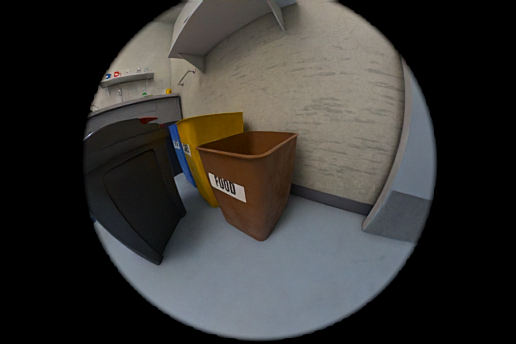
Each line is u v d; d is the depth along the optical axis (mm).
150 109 844
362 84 235
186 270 228
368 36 119
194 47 455
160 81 1104
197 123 364
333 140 388
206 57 608
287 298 165
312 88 357
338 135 368
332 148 401
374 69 179
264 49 380
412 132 118
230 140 443
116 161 148
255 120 584
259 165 210
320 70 305
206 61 625
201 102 844
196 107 926
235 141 469
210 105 777
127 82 665
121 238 115
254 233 342
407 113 122
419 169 116
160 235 284
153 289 115
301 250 310
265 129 568
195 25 260
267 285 210
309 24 217
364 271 160
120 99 673
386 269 116
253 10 234
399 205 178
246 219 320
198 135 381
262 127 575
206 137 410
